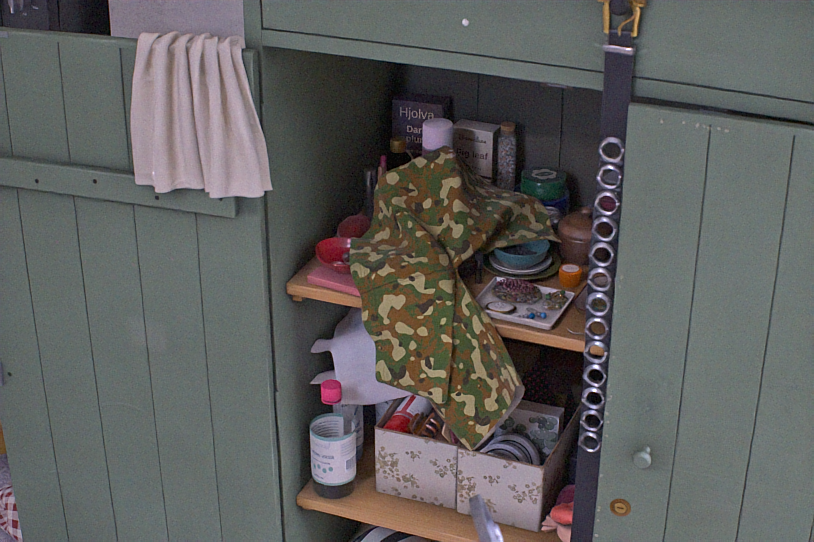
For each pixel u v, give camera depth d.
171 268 1.974
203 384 2.052
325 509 2.171
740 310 1.690
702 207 1.647
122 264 1.997
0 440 2.807
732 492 1.810
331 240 2.044
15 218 2.021
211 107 1.786
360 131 2.169
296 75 1.915
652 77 1.622
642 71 1.623
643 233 1.685
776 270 1.656
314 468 2.161
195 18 2.412
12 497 2.711
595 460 1.883
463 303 1.923
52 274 2.047
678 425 1.791
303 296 2.003
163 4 2.424
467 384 1.952
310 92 1.968
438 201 2.029
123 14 2.464
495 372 1.918
